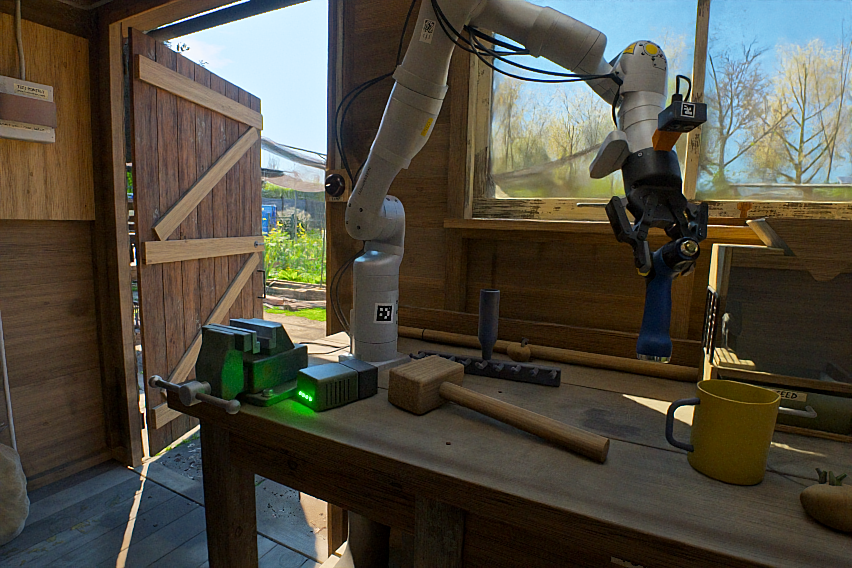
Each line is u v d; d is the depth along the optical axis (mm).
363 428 638
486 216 1147
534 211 1090
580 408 729
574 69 709
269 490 1903
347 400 716
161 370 2117
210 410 715
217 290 2558
